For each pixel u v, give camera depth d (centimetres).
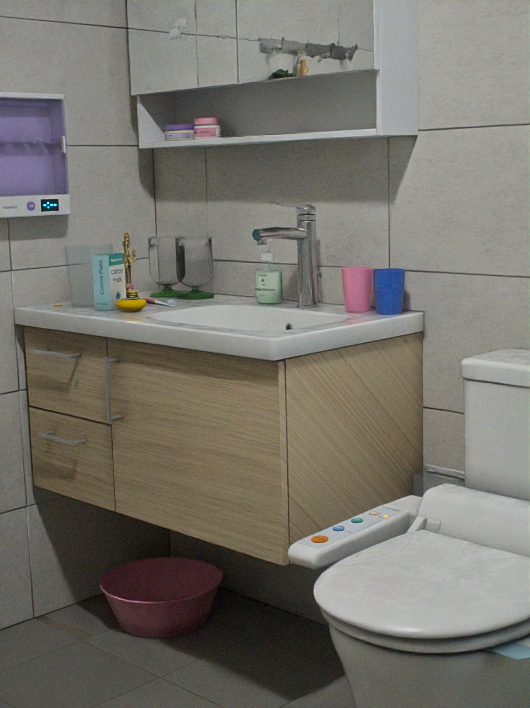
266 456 214.1
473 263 228.2
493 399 206.8
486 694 169.4
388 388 233.1
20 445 275.8
